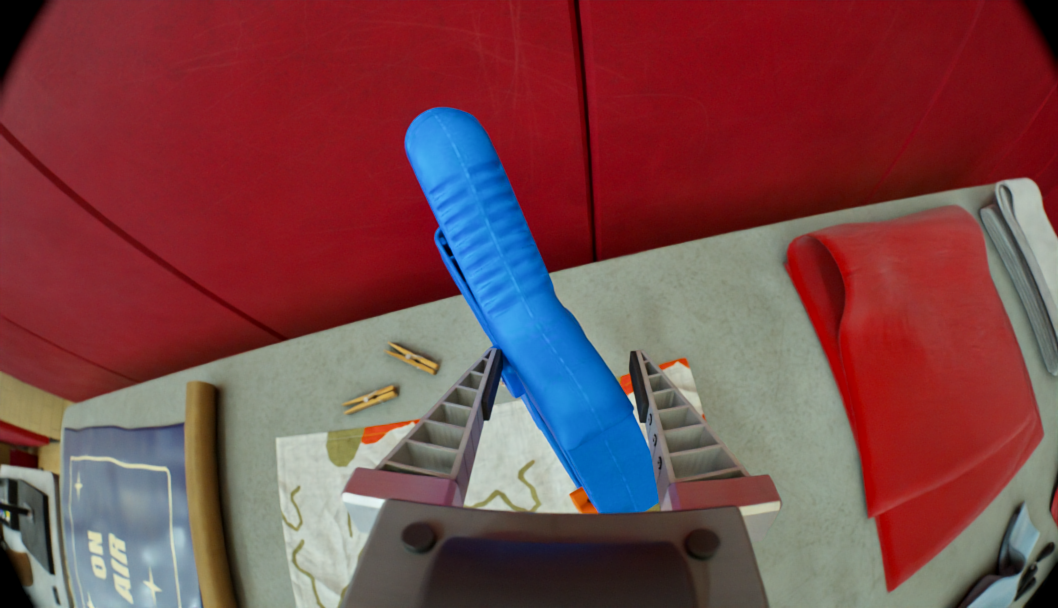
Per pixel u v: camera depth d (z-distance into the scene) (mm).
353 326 506
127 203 307
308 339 510
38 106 140
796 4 267
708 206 585
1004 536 232
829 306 419
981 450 294
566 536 64
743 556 55
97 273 373
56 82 138
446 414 123
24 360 462
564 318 145
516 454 417
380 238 512
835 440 365
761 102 396
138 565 391
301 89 289
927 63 305
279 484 433
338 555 391
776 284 447
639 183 512
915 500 305
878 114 409
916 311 379
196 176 324
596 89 365
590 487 135
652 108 396
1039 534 188
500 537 64
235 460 454
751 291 449
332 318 674
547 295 146
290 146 341
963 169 546
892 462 330
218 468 452
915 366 361
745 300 446
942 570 256
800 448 371
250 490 435
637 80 359
